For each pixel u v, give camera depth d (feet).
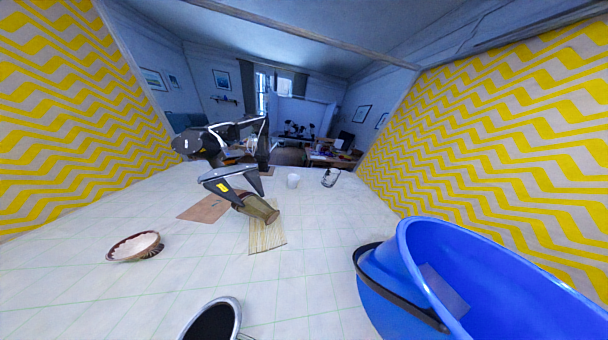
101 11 1.180
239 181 2.085
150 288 0.816
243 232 1.270
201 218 1.338
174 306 0.763
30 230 1.002
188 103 8.913
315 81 9.698
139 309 0.733
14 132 0.897
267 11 4.160
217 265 0.984
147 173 1.799
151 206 1.385
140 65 5.975
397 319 0.634
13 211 0.928
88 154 1.243
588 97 0.759
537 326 0.602
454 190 1.297
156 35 6.432
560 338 0.546
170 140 2.081
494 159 1.073
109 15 1.222
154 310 0.738
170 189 1.671
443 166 1.414
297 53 6.759
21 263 0.831
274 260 1.078
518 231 0.924
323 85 9.886
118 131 1.438
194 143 0.751
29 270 0.808
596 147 0.723
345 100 10.259
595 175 0.717
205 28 5.805
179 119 7.688
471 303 0.816
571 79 0.813
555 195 0.815
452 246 0.907
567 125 0.807
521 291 0.673
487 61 1.187
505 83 1.068
